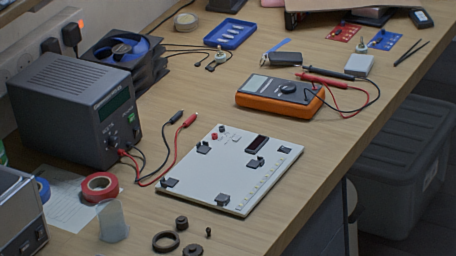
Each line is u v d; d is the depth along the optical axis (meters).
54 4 1.834
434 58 1.925
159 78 1.907
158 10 2.128
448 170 2.963
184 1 2.175
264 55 1.900
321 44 1.959
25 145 1.752
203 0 2.170
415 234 2.742
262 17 2.077
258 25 2.050
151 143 1.735
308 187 1.587
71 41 1.814
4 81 1.715
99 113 1.616
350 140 1.681
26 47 1.746
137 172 1.657
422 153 2.635
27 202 1.466
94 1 1.933
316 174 1.613
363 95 1.792
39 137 1.715
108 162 1.671
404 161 2.621
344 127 1.715
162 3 2.135
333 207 1.693
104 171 1.680
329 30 2.002
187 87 1.877
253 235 1.504
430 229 2.753
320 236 1.674
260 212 1.547
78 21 1.849
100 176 1.636
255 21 2.066
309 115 1.734
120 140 1.664
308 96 1.746
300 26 2.028
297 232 1.553
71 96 1.618
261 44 1.983
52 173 1.690
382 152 2.663
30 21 1.789
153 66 1.885
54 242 1.538
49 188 1.630
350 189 2.348
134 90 1.844
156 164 1.681
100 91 1.622
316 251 1.674
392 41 1.937
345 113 1.750
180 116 1.789
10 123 1.808
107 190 1.603
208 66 1.923
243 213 1.531
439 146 2.685
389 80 1.825
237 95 1.787
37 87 1.653
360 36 1.969
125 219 1.567
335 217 1.712
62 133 1.672
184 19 2.061
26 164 1.721
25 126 1.719
